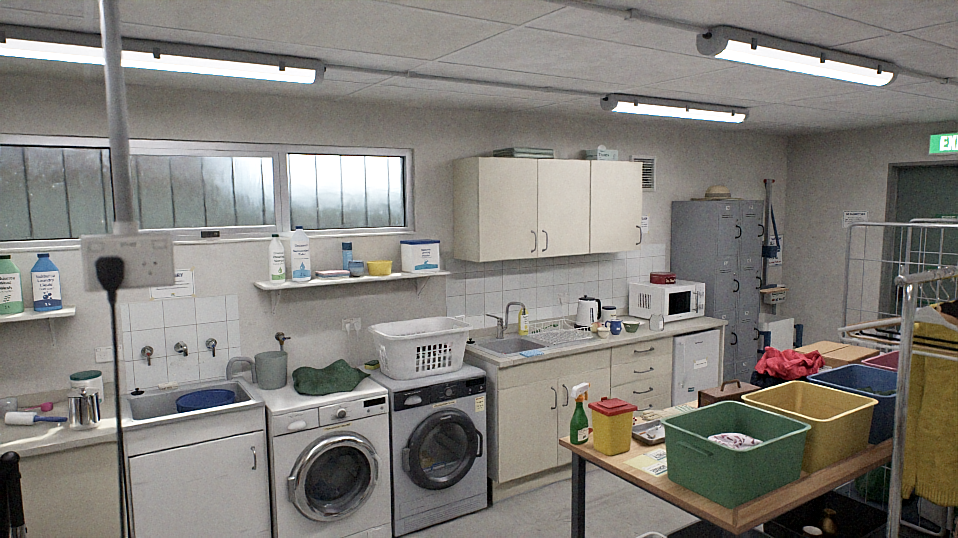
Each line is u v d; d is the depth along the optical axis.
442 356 3.480
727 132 5.432
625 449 2.280
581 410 2.363
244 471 2.927
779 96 3.539
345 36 2.137
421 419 3.371
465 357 3.894
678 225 5.063
